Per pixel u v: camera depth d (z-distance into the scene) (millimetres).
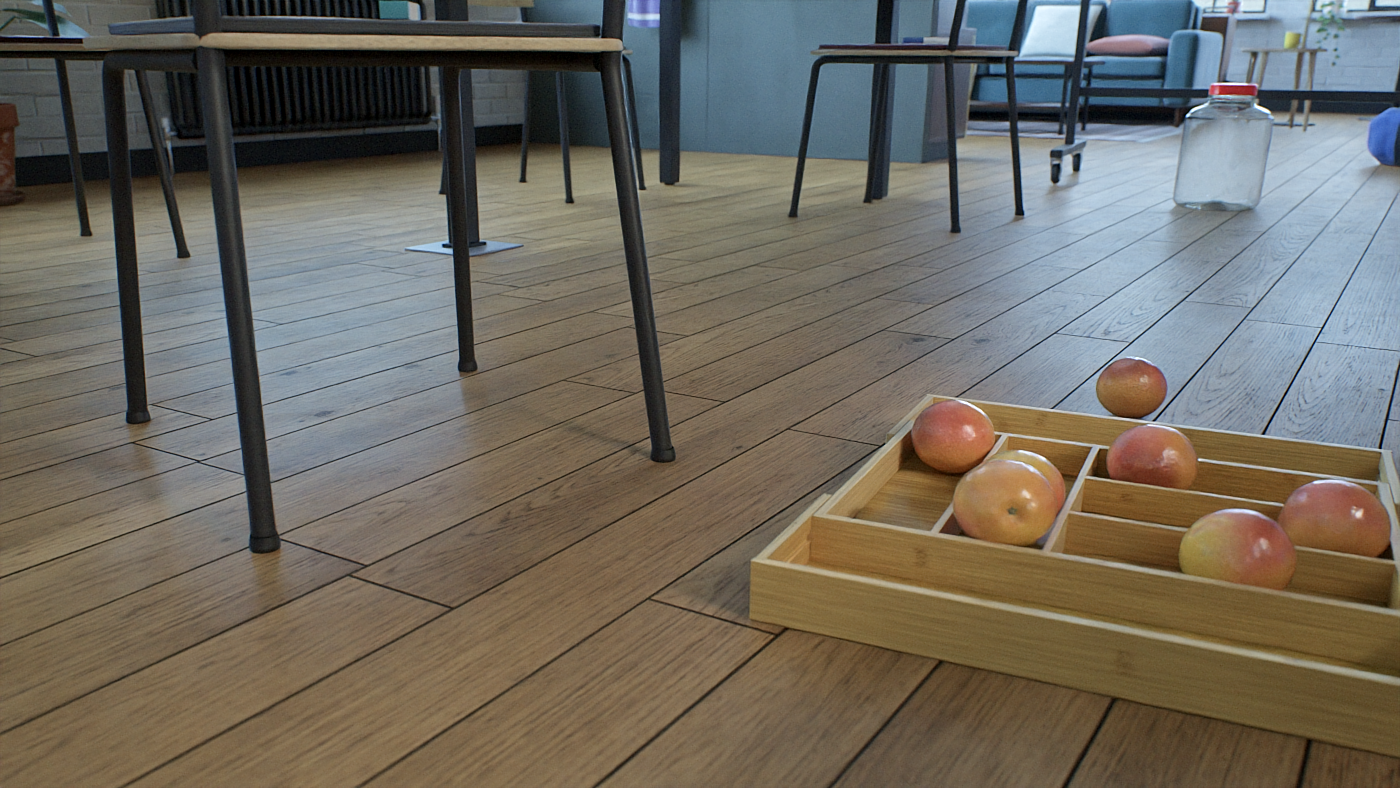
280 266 2349
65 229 2826
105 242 2636
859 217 3110
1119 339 1775
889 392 1489
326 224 2933
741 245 2639
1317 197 3611
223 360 1627
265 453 993
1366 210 3308
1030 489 890
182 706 765
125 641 849
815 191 3704
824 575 845
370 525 1060
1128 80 7089
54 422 1351
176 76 4095
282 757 710
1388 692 704
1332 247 2654
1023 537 895
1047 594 889
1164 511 1022
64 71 2553
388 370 1581
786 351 1692
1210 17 7534
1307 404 1446
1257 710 741
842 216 3127
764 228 2901
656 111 5250
